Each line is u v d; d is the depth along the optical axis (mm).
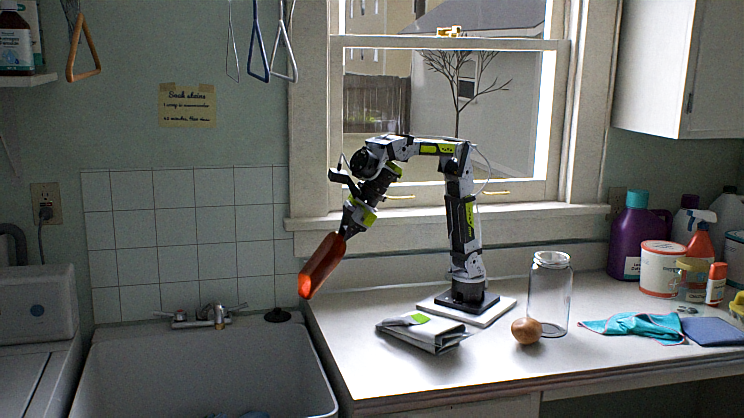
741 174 2268
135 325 1841
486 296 1876
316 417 1400
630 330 1718
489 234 2065
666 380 1632
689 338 1692
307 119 1822
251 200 1850
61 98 1663
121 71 1685
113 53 1670
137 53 1685
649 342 1665
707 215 1999
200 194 1808
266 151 1834
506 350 1607
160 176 1768
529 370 1508
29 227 1717
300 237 1902
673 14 1805
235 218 1850
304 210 1884
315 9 1756
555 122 2096
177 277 1847
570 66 2048
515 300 1891
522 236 2098
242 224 1860
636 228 2057
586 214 2093
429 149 1599
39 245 1623
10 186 1682
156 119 1736
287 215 1888
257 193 1850
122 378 1774
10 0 1475
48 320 1576
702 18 1740
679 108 1800
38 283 1551
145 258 1811
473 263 1809
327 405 1527
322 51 1788
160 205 1787
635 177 2179
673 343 1656
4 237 1664
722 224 2164
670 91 1830
